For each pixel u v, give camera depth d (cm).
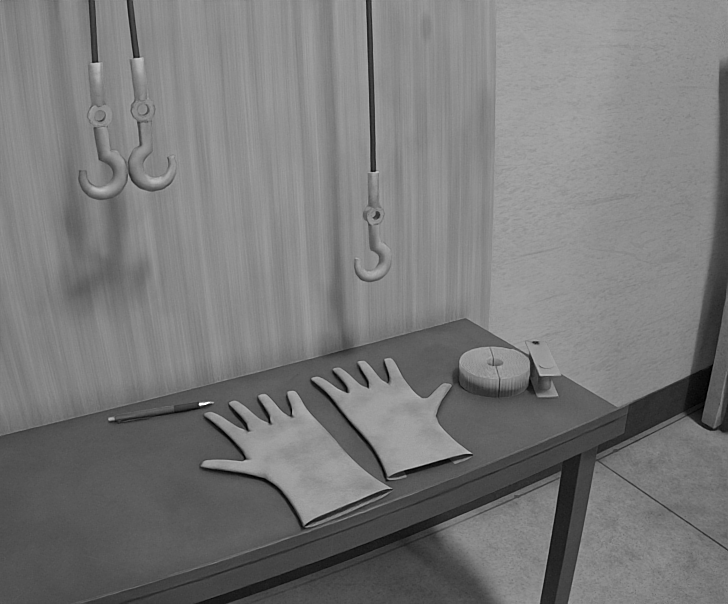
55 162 71.5
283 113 82.5
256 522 63.6
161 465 72.6
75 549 59.5
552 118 104.5
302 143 85.1
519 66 98.3
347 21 82.2
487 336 100.9
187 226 81.5
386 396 83.6
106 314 80.1
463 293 105.8
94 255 77.1
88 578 55.9
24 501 66.0
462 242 102.4
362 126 88.2
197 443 76.7
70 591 54.3
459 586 107.6
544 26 98.0
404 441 74.2
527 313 115.8
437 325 105.2
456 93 93.3
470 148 97.5
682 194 126.9
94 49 63.0
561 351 123.6
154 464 72.8
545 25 98.0
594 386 132.2
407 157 93.0
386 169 92.1
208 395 87.1
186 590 56.3
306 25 79.9
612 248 121.4
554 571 87.6
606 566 108.9
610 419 77.5
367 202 92.4
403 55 87.5
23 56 65.9
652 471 132.9
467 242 102.9
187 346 86.7
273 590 108.2
